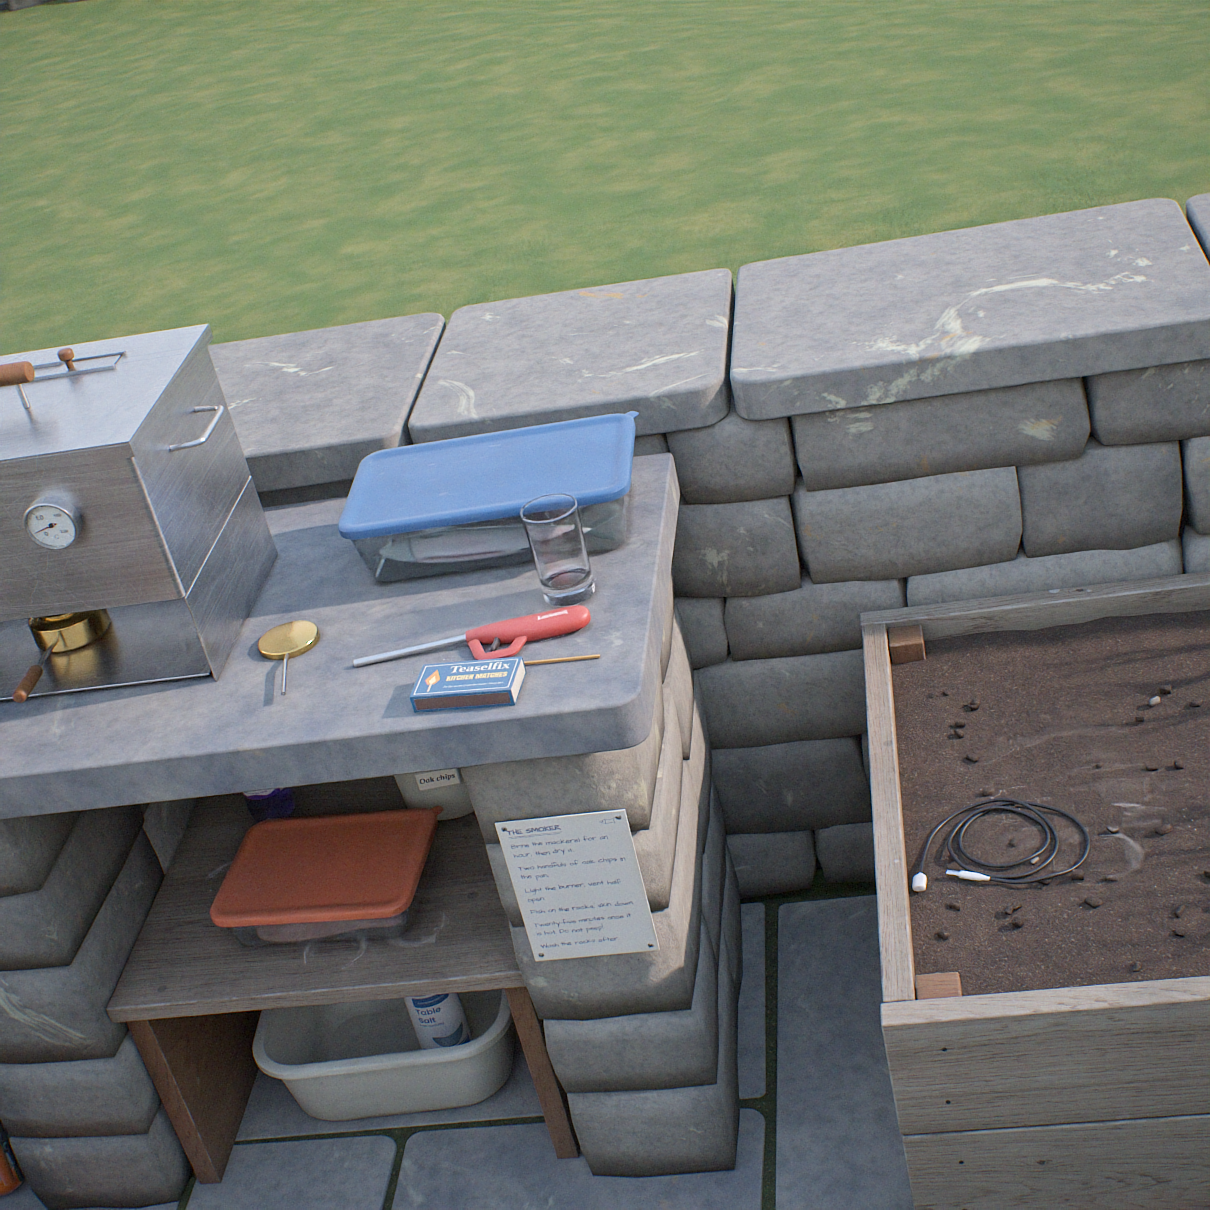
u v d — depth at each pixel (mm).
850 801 2694
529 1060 2336
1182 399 2322
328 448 2435
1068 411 2342
